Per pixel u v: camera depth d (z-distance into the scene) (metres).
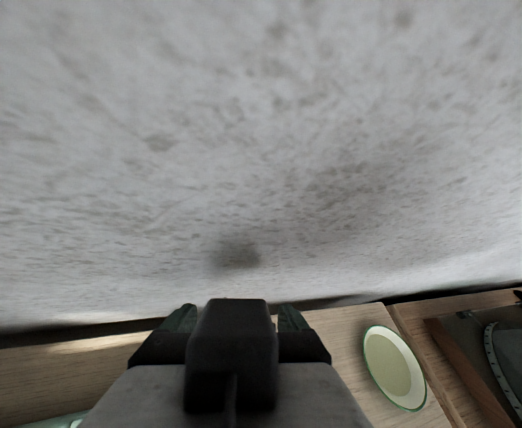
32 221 0.082
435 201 0.117
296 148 0.070
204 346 0.053
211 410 0.051
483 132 0.076
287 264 0.175
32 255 0.104
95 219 0.087
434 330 0.400
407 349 0.300
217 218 0.099
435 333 0.398
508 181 0.109
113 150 0.061
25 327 0.231
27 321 0.211
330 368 0.070
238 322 0.064
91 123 0.053
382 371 0.280
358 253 0.177
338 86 0.054
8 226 0.083
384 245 0.169
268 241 0.130
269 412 0.052
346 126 0.065
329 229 0.128
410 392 0.267
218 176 0.076
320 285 0.268
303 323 0.115
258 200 0.092
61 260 0.113
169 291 0.192
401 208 0.118
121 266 0.130
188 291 0.202
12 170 0.062
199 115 0.056
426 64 0.053
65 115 0.051
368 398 0.262
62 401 0.203
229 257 0.143
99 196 0.076
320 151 0.073
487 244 0.213
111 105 0.050
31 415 0.192
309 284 0.253
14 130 0.052
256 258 0.152
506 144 0.084
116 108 0.051
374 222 0.129
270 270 0.182
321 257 0.172
